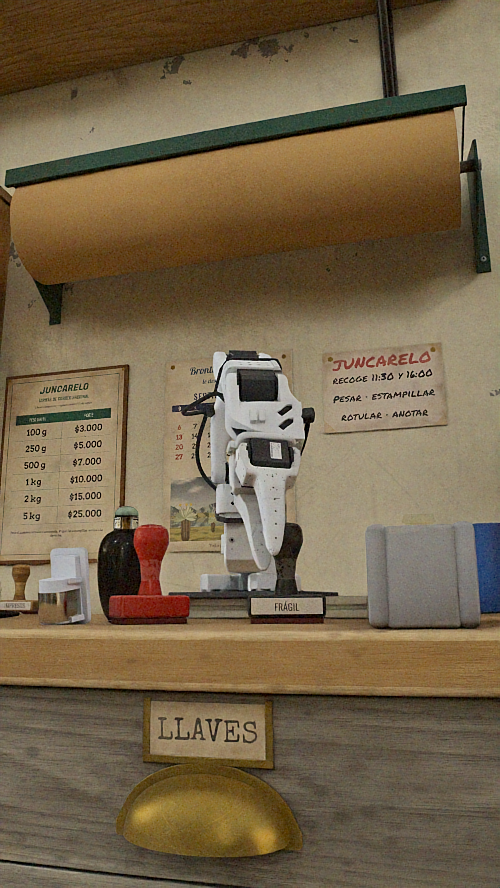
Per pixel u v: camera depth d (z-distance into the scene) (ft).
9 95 4.428
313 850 1.181
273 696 1.257
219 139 3.144
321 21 3.882
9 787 1.349
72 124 4.231
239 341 3.607
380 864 1.149
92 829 1.288
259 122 3.108
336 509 3.283
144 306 3.804
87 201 3.254
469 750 1.152
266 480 1.697
